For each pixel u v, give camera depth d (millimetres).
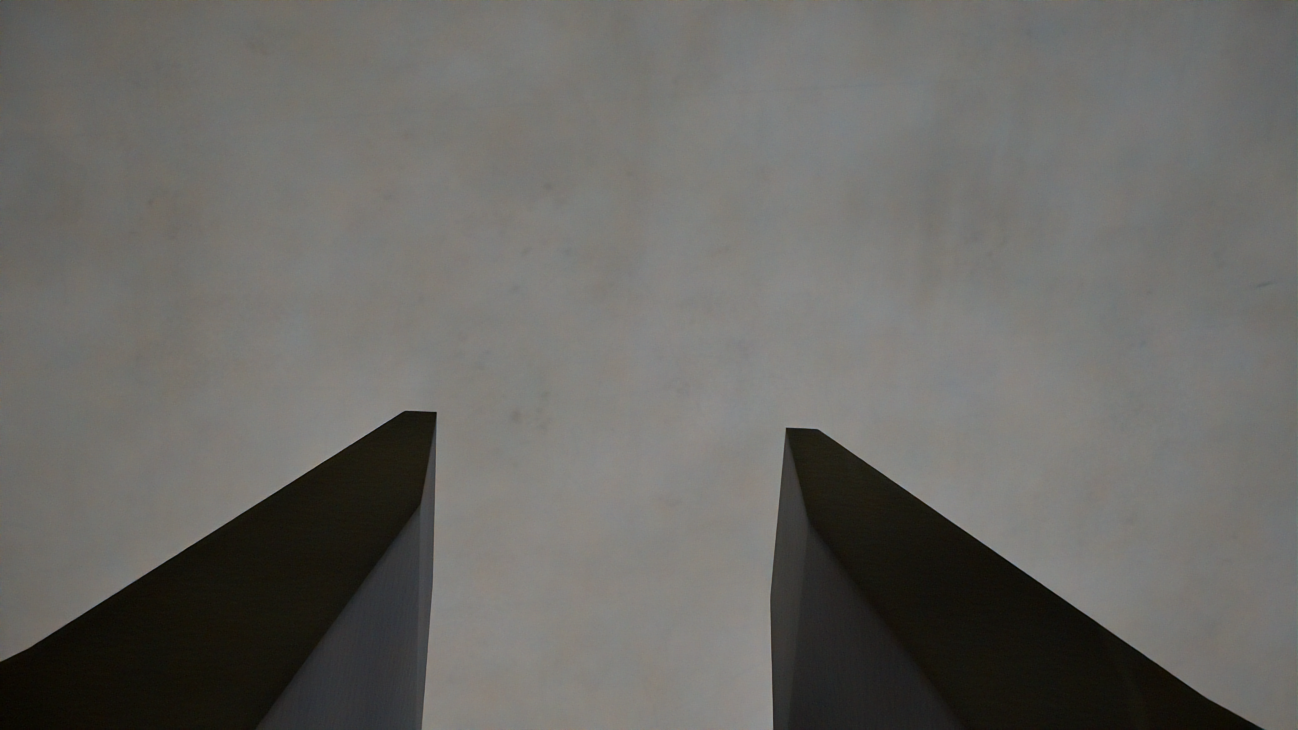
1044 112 894
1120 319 944
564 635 969
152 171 843
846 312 920
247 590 126
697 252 896
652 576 963
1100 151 906
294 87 837
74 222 847
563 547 948
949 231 911
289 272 871
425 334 892
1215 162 918
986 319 933
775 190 890
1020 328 938
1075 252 926
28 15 808
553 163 869
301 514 136
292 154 849
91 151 835
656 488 943
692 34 854
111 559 915
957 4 867
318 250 868
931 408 948
